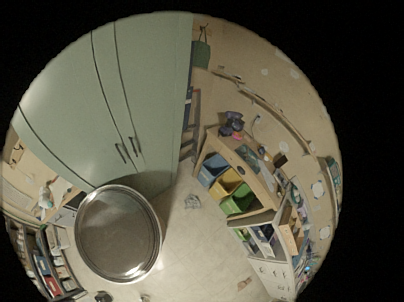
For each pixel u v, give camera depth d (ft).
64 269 2.036
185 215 4.414
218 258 3.498
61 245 2.498
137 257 1.262
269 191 1.788
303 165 1.261
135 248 1.326
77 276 2.370
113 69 0.510
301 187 1.471
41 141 0.470
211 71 1.919
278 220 1.428
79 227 1.364
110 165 1.685
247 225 2.561
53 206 1.455
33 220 1.414
